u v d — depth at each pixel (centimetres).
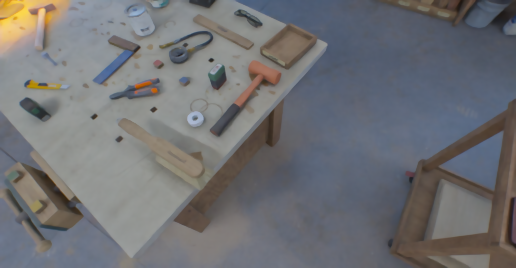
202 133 79.7
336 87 193.6
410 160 161.6
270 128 148.6
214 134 79.3
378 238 139.9
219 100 85.8
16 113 87.0
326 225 144.5
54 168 75.9
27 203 71.0
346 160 163.6
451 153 120.7
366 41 217.0
